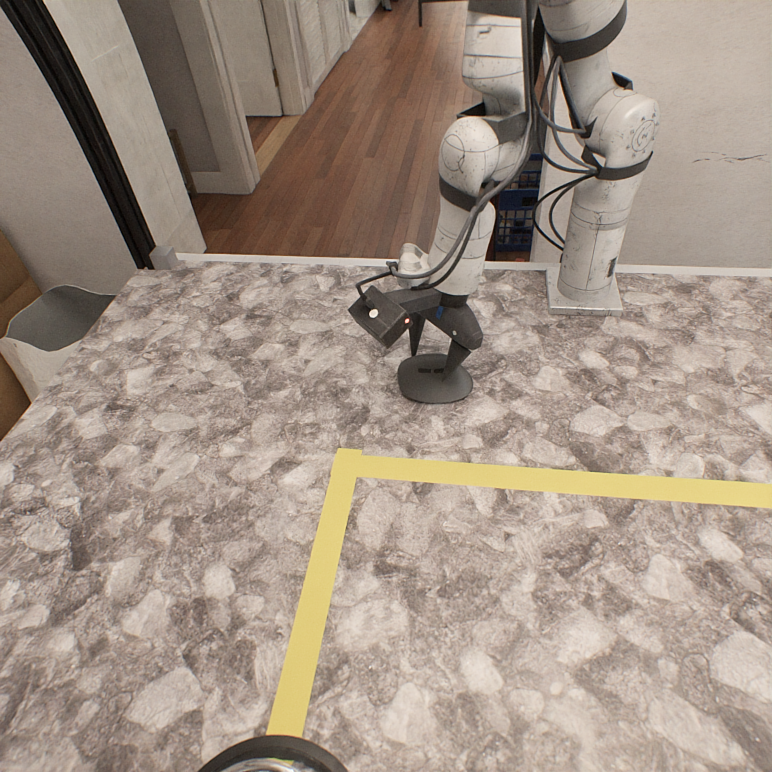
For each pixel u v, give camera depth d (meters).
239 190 2.892
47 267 1.737
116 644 0.617
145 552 0.696
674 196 1.280
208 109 2.604
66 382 0.929
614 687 0.554
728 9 1.035
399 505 0.719
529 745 0.524
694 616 0.597
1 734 0.573
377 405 0.845
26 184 1.526
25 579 0.681
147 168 2.047
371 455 0.779
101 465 0.799
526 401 0.831
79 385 0.922
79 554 0.699
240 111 2.719
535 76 1.474
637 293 0.994
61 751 0.555
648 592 0.618
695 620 0.594
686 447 0.753
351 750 0.531
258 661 0.594
